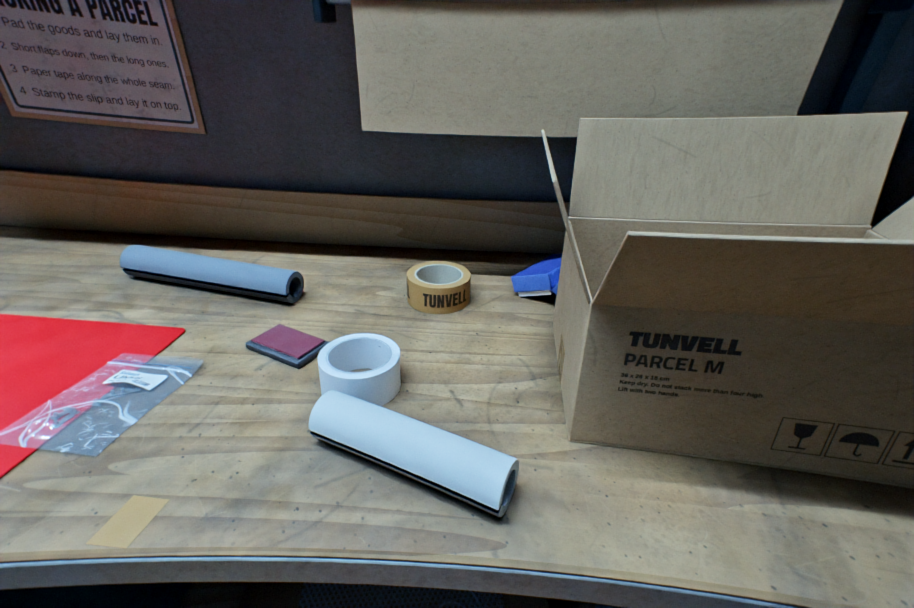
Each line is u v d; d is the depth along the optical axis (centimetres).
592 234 73.6
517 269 100.2
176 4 92.6
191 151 103.7
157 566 47.4
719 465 56.9
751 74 72.3
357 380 60.3
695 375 52.9
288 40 93.6
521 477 54.1
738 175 69.8
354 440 53.4
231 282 85.5
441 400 64.6
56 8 94.1
